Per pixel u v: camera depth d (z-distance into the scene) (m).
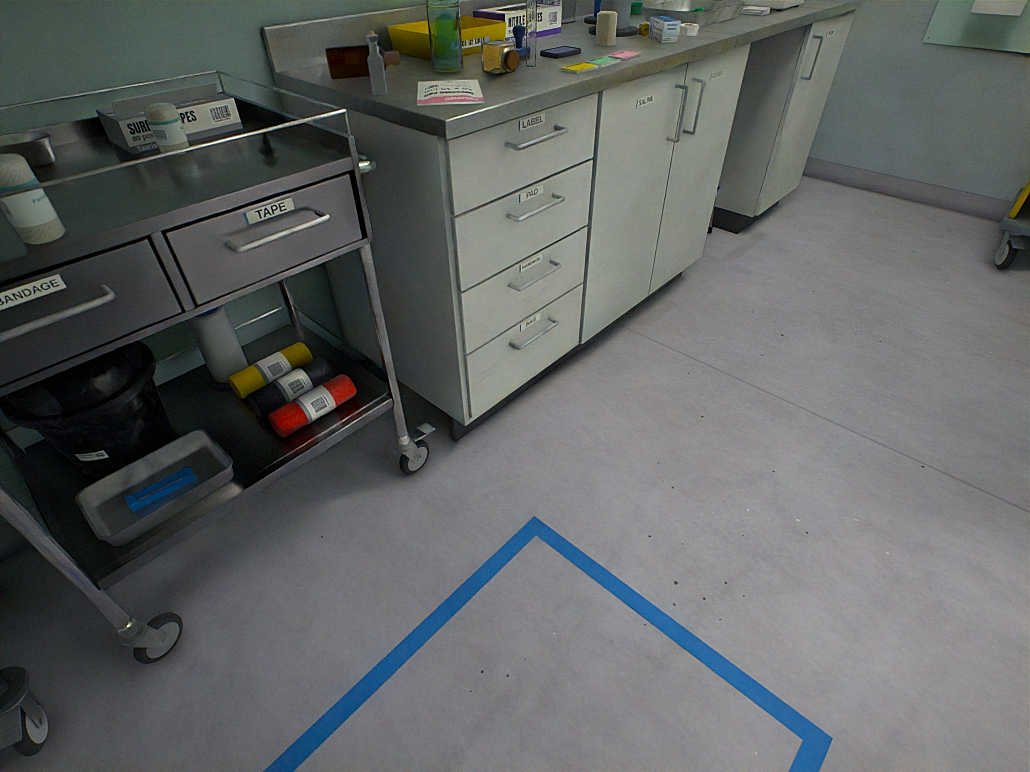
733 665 1.129
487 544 1.352
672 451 1.578
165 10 1.109
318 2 1.313
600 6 1.633
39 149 0.922
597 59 1.341
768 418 1.677
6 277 0.686
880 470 1.518
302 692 1.098
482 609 1.226
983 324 2.044
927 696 1.082
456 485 1.492
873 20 2.664
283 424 1.184
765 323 2.061
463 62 1.362
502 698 1.087
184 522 1.052
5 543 1.317
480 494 1.468
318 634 1.186
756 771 0.991
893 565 1.298
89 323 0.776
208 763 1.008
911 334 2.000
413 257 1.284
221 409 1.291
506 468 1.536
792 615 1.209
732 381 1.810
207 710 1.075
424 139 1.055
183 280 0.904
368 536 1.372
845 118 2.933
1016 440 1.599
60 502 1.090
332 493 1.475
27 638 1.186
